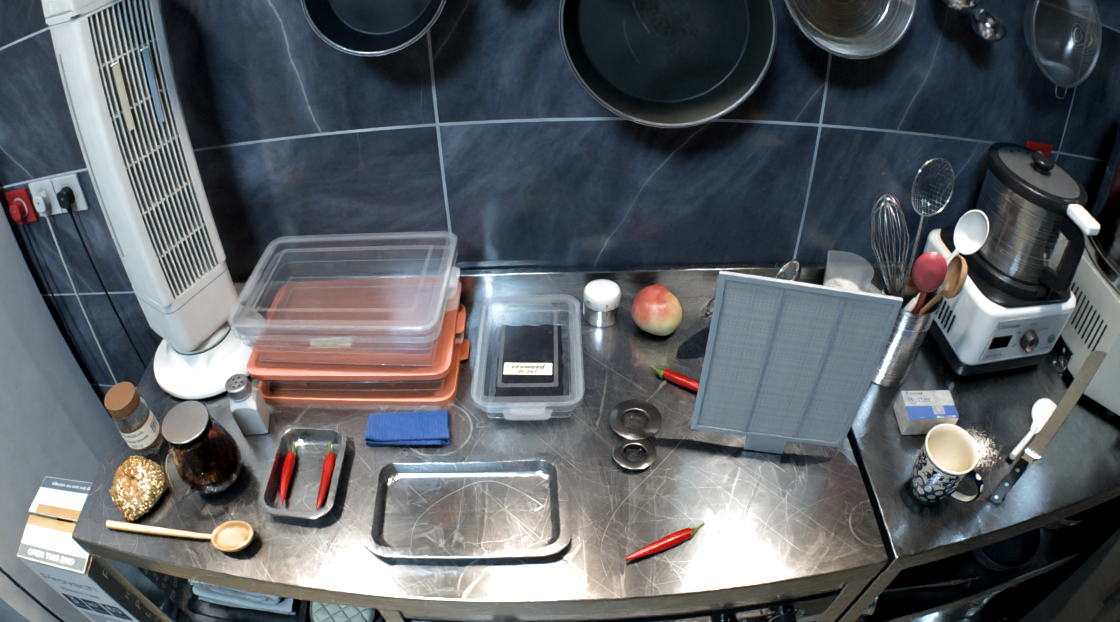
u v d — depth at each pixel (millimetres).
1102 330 807
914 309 860
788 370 765
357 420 931
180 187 826
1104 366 802
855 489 797
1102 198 824
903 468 815
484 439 904
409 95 925
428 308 1033
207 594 924
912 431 855
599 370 1009
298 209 1042
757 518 778
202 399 955
